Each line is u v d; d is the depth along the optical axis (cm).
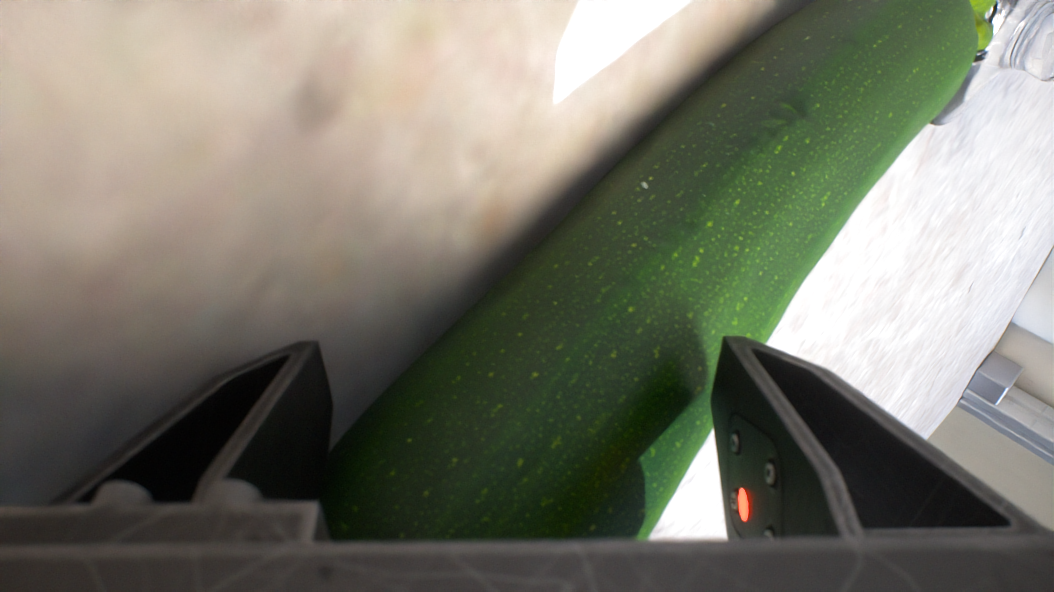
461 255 13.8
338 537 10.9
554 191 14.7
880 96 14.2
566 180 14.7
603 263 12.5
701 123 13.9
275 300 11.4
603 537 11.5
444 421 11.4
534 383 11.5
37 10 7.4
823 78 14.0
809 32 14.8
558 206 15.0
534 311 12.2
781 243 13.3
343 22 9.7
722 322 12.6
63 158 8.3
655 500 12.2
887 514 10.2
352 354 13.2
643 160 13.9
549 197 14.7
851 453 10.3
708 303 12.5
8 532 5.4
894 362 49.5
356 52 10.1
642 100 15.0
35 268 8.7
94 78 8.1
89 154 8.5
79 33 7.8
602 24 13.1
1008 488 120.9
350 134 10.7
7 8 7.2
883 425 9.7
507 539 10.7
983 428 116.1
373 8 9.9
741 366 10.7
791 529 8.7
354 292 12.4
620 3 13.1
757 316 13.2
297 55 9.5
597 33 13.1
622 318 12.0
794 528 8.6
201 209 9.8
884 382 51.0
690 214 12.8
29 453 10.0
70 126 8.2
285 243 11.0
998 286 63.7
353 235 11.8
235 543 5.3
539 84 12.8
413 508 10.7
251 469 8.8
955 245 42.9
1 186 8.0
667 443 12.2
